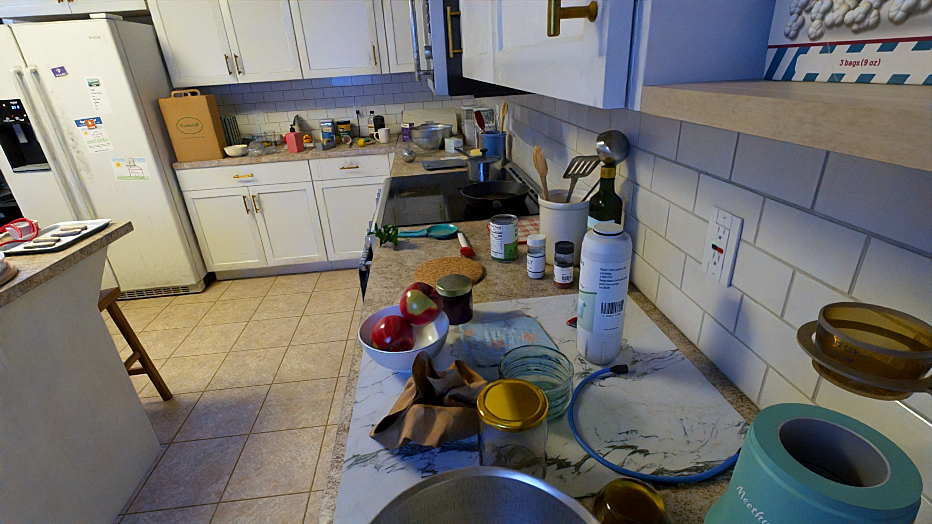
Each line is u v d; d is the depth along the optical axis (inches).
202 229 123.08
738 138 25.53
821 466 16.44
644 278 38.33
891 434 18.26
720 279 27.87
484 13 35.05
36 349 52.24
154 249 117.58
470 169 78.28
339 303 115.55
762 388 25.46
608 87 13.44
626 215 40.66
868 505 12.87
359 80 133.82
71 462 55.62
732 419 25.21
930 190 16.03
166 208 113.56
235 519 60.90
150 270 119.81
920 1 8.37
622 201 41.22
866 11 9.31
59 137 104.62
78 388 57.74
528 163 76.36
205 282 128.51
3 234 65.19
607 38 12.90
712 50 12.52
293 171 118.85
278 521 60.25
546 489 17.14
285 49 117.90
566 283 40.52
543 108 64.20
